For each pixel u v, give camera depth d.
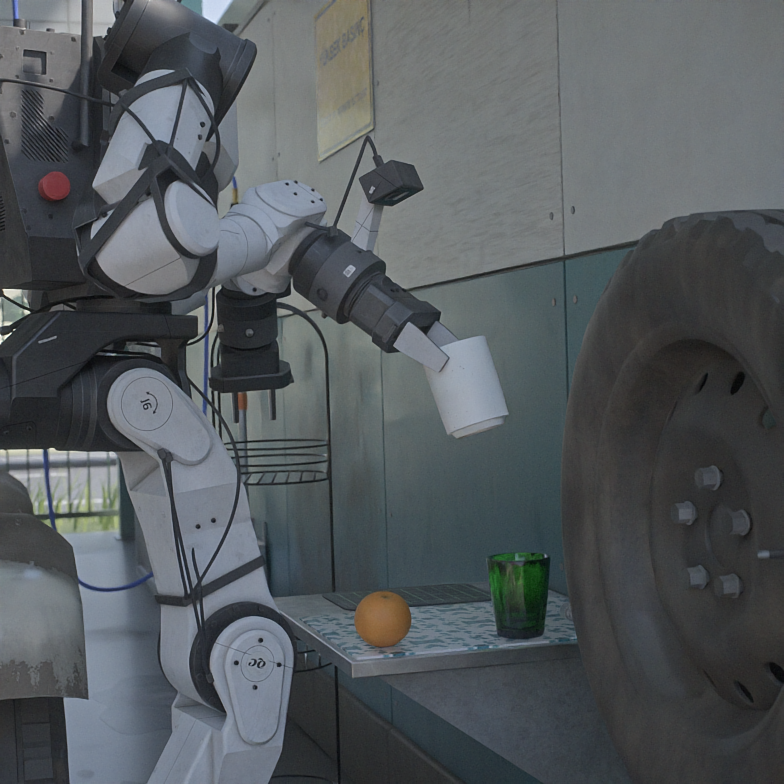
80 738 3.929
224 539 1.762
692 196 1.782
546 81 2.207
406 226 2.916
